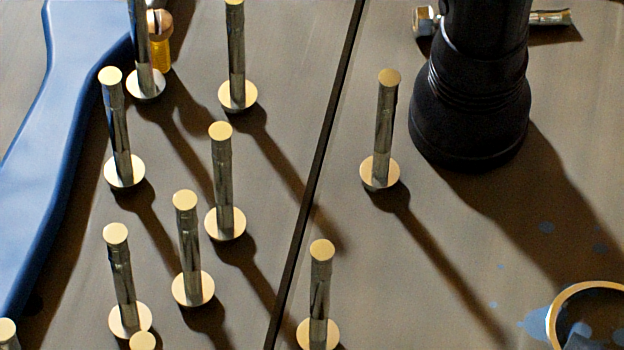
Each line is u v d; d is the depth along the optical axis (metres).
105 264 0.424
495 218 0.437
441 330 0.415
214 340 0.412
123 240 0.370
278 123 0.454
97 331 0.412
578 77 0.467
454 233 0.433
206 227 0.426
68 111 0.439
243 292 0.420
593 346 0.401
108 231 0.371
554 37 0.476
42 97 0.442
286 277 0.425
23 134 0.434
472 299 0.421
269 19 0.477
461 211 0.438
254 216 0.435
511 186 0.443
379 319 0.417
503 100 0.424
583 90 0.464
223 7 0.480
